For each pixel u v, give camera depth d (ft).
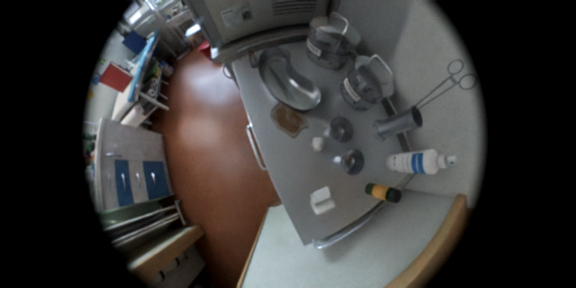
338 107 0.943
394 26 0.533
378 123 0.866
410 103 0.785
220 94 4.154
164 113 4.054
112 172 1.132
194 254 2.559
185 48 4.809
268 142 0.883
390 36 0.634
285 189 0.817
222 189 3.465
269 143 0.881
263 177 3.573
